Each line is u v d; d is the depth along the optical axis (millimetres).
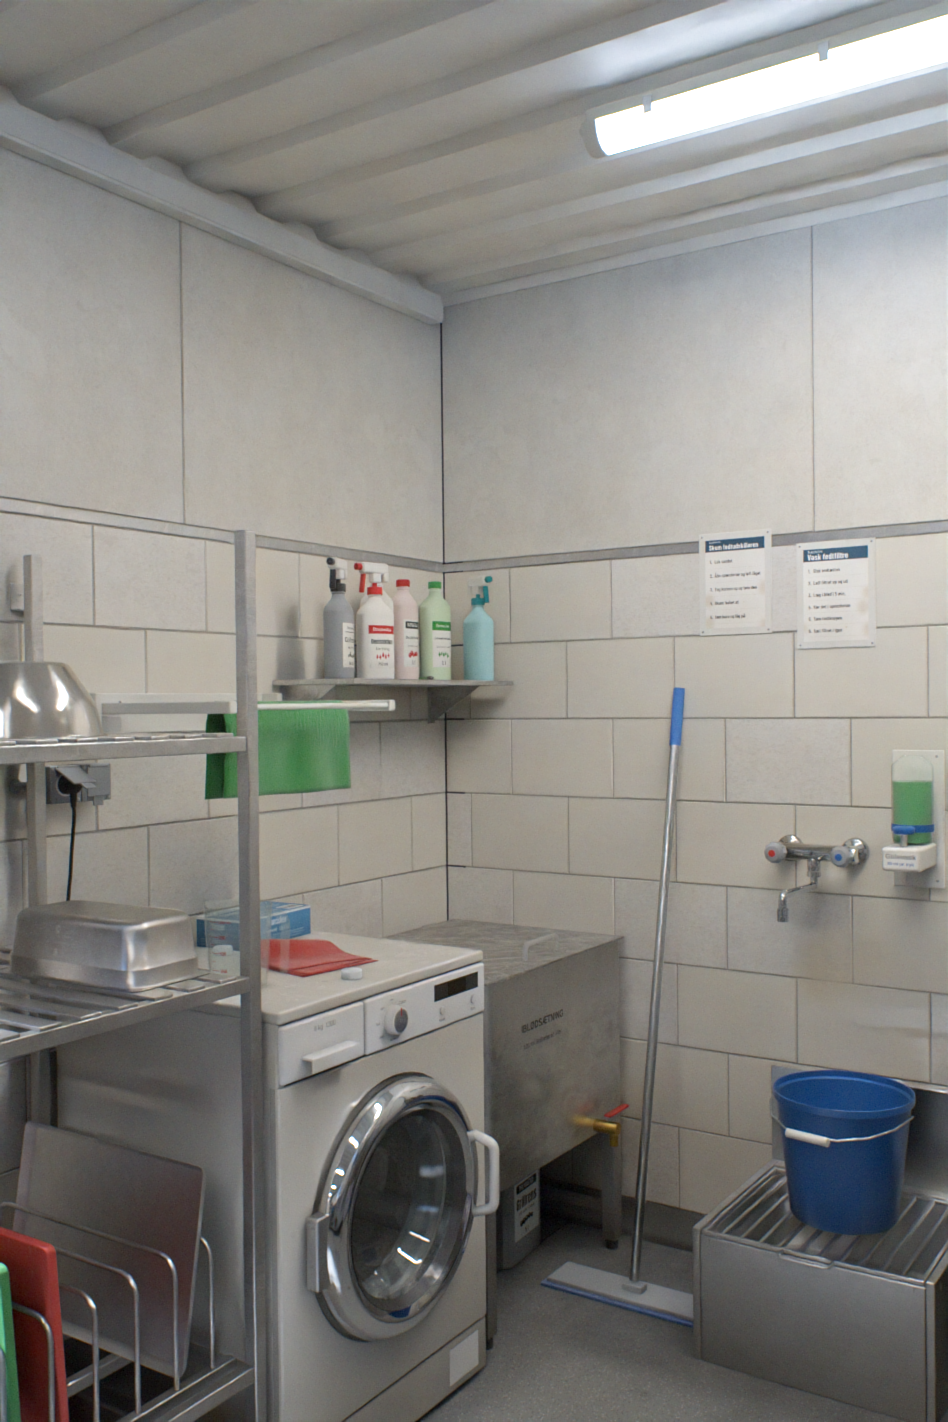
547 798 3296
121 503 2531
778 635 2947
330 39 2157
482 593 3294
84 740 1740
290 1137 2061
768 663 2962
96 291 2481
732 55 2213
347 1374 2180
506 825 3366
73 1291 1831
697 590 3057
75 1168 2183
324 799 3046
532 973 2765
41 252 2374
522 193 2763
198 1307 2147
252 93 2298
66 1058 2325
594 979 3002
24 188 2343
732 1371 2540
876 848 2830
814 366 2891
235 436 2799
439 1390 2411
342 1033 2165
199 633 2711
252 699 2012
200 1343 2145
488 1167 2626
